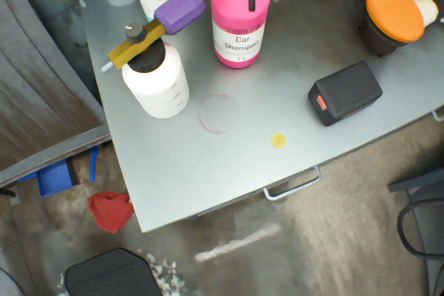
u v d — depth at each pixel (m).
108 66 0.397
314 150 0.571
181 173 0.567
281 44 0.619
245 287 1.353
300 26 0.628
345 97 0.522
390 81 0.598
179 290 1.356
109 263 1.381
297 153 0.570
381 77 0.600
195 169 0.568
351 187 1.440
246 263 1.378
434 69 0.605
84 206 1.449
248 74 0.606
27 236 1.414
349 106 0.523
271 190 1.448
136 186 0.564
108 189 1.465
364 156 1.471
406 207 1.169
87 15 0.650
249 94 0.597
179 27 0.410
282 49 0.617
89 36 0.636
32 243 1.406
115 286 1.356
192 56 0.617
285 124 0.583
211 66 0.611
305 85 0.599
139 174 0.568
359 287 1.330
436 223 1.208
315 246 1.385
